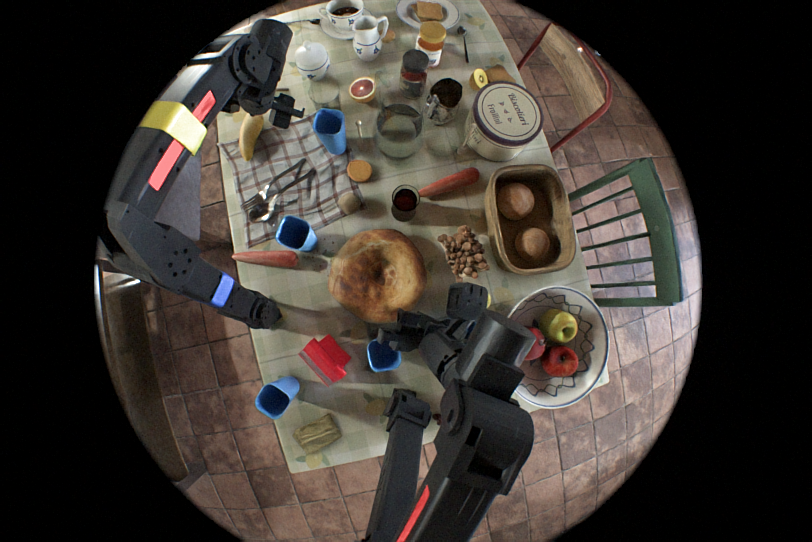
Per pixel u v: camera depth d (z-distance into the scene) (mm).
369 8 665
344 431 597
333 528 1300
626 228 1466
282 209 620
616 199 1478
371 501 1319
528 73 1502
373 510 337
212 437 1305
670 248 557
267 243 615
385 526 301
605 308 1431
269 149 628
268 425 1324
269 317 529
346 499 1314
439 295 623
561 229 606
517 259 630
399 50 658
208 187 1383
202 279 319
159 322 1329
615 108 1519
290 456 588
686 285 1469
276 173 625
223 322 1345
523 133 556
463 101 655
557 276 637
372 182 633
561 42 695
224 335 1341
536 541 1332
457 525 197
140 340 1163
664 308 1453
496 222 563
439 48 603
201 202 1377
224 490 1287
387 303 590
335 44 653
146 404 1144
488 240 636
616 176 661
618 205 1473
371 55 624
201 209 1375
